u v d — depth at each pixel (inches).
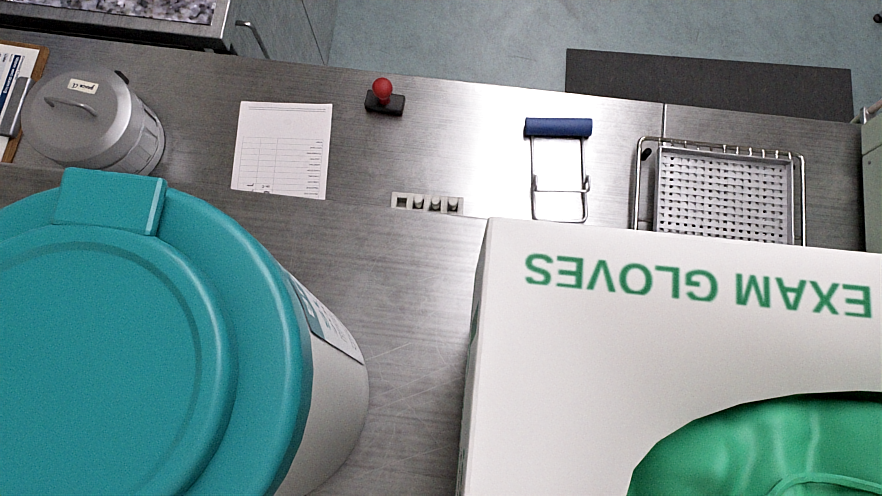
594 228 6.24
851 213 40.05
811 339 5.99
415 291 13.84
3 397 6.02
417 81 41.98
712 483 5.49
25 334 6.16
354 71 42.11
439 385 13.36
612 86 80.93
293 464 7.20
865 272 6.15
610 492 5.64
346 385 9.91
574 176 40.47
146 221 6.40
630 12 83.75
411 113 41.42
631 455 5.72
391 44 82.29
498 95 41.79
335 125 41.16
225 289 6.64
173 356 6.13
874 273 6.15
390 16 83.27
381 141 40.92
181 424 5.98
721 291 6.09
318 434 8.07
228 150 40.67
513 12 83.60
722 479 5.47
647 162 40.75
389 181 40.27
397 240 14.11
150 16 42.79
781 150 39.64
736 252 6.18
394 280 13.89
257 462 6.23
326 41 74.77
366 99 40.77
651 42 82.72
